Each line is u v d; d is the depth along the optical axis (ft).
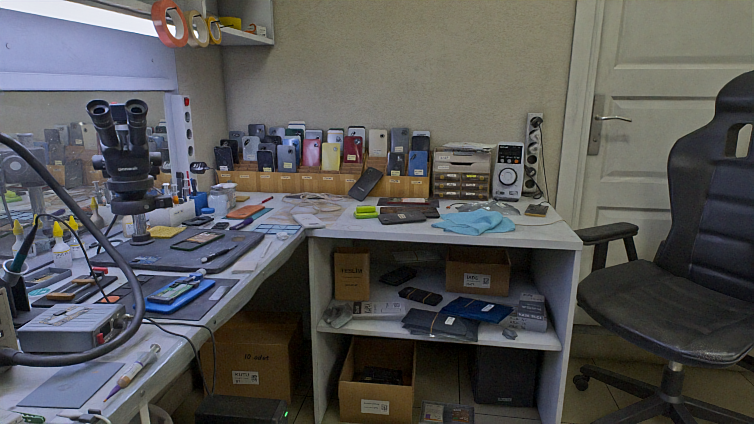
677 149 5.389
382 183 5.997
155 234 4.219
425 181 5.899
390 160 5.966
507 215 5.176
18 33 3.357
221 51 6.420
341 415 5.382
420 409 5.579
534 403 5.747
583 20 5.622
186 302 2.977
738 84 4.935
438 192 5.885
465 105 6.127
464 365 6.536
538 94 5.956
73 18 3.060
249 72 6.454
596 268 5.527
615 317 4.650
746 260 4.921
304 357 6.715
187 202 4.850
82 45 3.944
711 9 5.599
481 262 6.280
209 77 6.128
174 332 2.655
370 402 5.290
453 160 5.781
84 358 2.270
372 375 5.876
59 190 2.777
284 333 5.733
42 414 1.982
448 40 5.957
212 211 4.926
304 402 5.751
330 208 5.440
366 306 5.294
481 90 6.049
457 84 6.076
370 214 5.016
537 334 4.854
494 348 5.433
